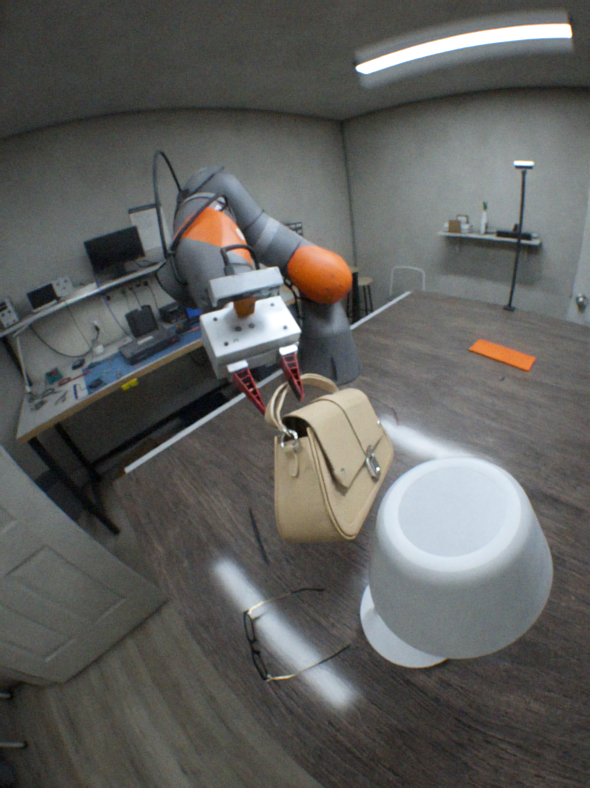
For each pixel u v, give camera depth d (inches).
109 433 75.95
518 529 6.49
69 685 28.81
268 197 87.01
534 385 31.82
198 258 15.14
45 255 51.08
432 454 26.58
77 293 44.18
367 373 40.29
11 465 22.71
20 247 46.40
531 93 46.89
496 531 6.81
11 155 36.90
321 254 30.13
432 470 9.93
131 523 24.37
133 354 53.07
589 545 14.93
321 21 29.68
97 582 33.33
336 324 36.46
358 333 51.54
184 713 28.03
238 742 24.49
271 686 12.74
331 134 93.74
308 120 84.77
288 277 31.68
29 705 22.91
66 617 29.36
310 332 37.25
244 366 13.82
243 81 50.29
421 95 65.74
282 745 9.56
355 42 37.01
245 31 30.48
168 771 19.33
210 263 14.93
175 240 15.34
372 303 133.39
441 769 6.84
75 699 26.82
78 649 31.10
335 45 38.14
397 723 9.85
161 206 65.93
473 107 60.97
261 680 13.09
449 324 49.70
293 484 11.10
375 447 16.79
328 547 20.72
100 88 35.03
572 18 14.28
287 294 75.98
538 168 58.52
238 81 49.80
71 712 24.51
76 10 13.90
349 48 39.43
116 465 79.21
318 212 103.74
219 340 13.55
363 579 18.12
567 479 20.26
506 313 50.75
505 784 4.67
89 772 15.81
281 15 27.21
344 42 37.02
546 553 7.23
